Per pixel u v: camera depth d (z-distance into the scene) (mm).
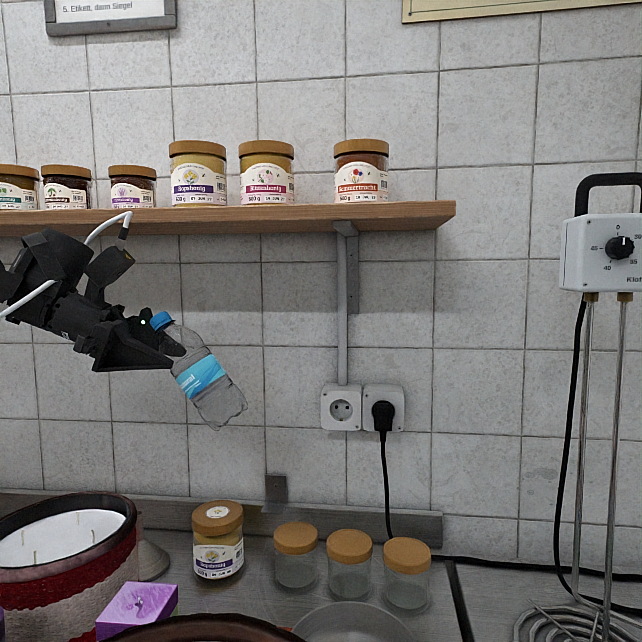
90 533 650
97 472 917
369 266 804
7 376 917
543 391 792
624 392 776
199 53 799
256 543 842
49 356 901
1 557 603
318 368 837
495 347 794
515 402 800
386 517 774
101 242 861
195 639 492
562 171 749
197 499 880
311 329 830
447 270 789
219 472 885
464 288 789
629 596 707
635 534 801
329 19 767
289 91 788
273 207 592
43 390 911
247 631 484
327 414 793
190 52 801
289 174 683
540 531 821
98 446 910
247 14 782
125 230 570
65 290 577
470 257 782
